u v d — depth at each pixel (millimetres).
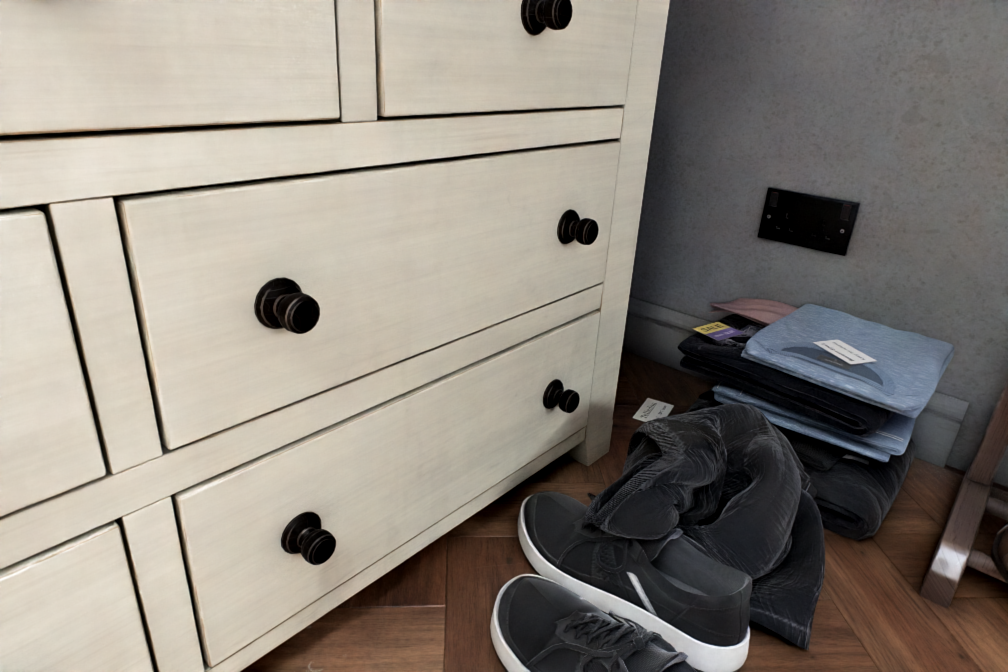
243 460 522
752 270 1183
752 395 949
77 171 375
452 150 590
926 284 1009
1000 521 935
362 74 496
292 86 453
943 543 783
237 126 447
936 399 1036
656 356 1351
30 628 431
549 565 773
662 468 724
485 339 712
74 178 375
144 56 380
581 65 687
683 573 745
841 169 1042
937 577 775
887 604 779
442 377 682
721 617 653
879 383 829
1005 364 971
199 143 421
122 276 411
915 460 1069
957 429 1025
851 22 978
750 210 1155
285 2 432
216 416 487
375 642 691
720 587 714
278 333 506
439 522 752
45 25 341
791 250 1128
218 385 481
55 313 386
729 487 771
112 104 375
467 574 786
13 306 368
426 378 658
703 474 726
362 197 527
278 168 468
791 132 1075
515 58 610
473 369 707
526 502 843
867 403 837
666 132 1217
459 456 736
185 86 401
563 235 748
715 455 756
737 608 649
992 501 871
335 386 575
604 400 977
